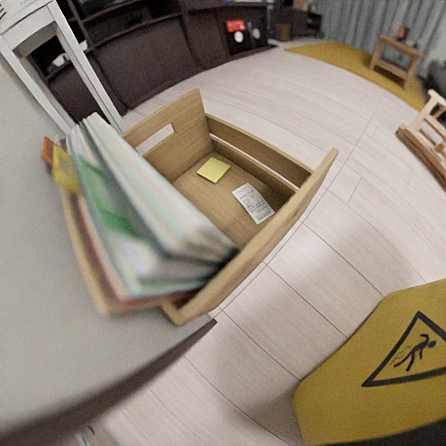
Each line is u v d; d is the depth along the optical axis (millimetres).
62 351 50
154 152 401
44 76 394
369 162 473
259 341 319
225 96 743
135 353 98
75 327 71
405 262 316
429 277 273
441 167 341
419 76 954
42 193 126
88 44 448
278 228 191
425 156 420
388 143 502
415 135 407
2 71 93
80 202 129
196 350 326
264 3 693
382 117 582
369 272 335
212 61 979
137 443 197
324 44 1258
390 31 781
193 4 560
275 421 219
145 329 136
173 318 157
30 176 115
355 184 445
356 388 133
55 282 81
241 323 343
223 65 991
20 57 138
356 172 462
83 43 415
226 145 486
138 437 209
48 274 79
